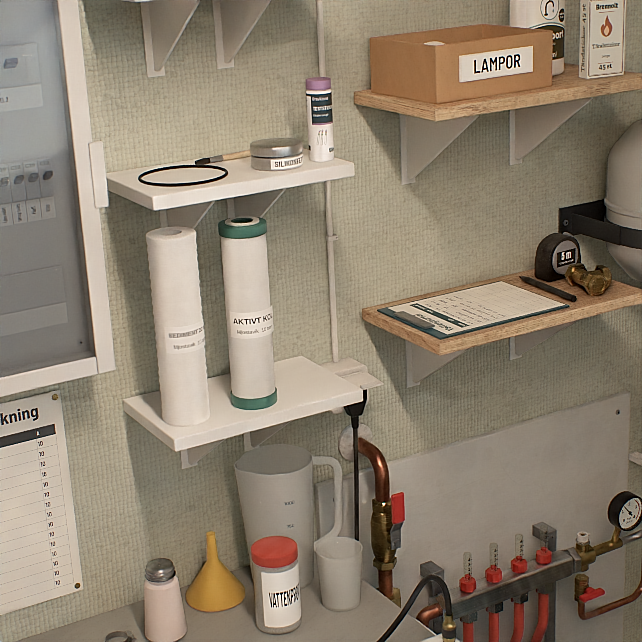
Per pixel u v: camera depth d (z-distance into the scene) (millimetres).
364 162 1873
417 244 1959
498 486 2154
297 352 1898
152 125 1691
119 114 1664
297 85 1786
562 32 1870
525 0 1820
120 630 1792
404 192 1923
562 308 1885
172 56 1681
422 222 1954
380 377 1988
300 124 1804
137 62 1659
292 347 1891
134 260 1727
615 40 1841
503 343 2098
